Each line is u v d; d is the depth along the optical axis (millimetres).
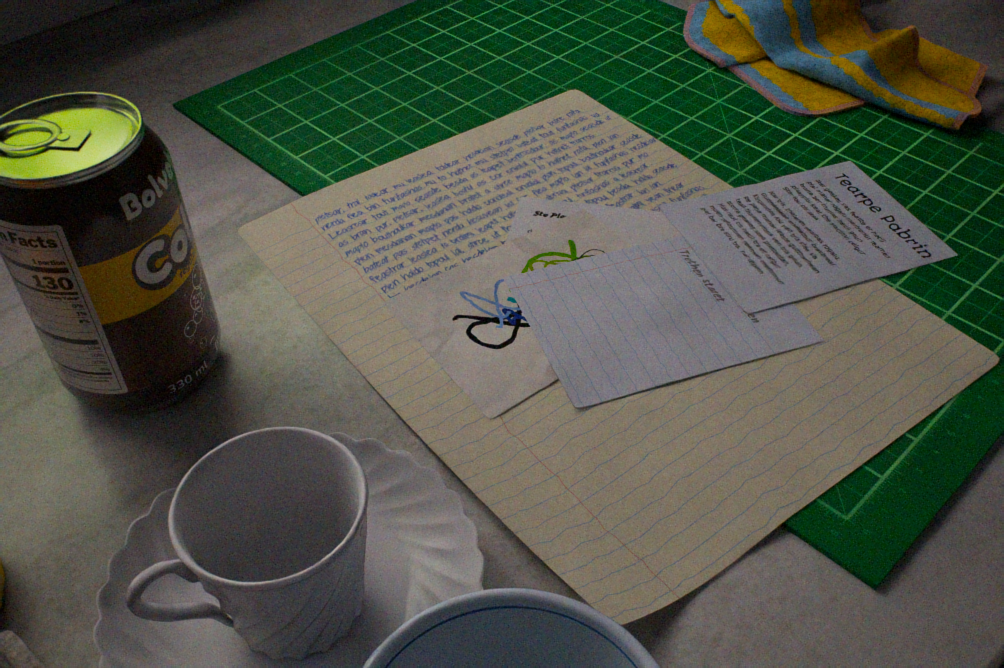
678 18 626
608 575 324
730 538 338
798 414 377
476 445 371
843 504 346
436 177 498
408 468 341
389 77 575
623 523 344
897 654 307
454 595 310
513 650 261
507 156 511
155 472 365
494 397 388
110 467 367
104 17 647
